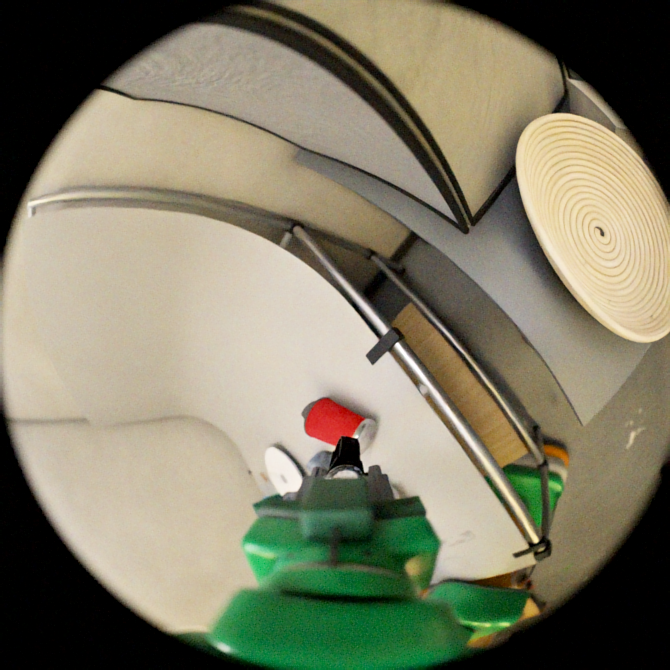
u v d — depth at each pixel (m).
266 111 0.148
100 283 0.256
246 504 0.772
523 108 0.071
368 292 1.137
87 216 0.148
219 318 0.533
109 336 0.347
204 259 0.412
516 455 0.476
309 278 0.448
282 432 0.602
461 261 0.218
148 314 0.408
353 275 0.970
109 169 0.153
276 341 0.544
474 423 0.580
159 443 0.712
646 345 0.060
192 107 0.181
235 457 0.927
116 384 0.447
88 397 0.365
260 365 0.602
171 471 0.662
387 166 0.179
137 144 0.164
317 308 0.461
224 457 0.890
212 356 0.618
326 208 0.611
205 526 0.569
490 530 0.225
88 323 0.274
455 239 0.219
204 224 0.355
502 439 0.514
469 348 0.871
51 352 0.185
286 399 0.571
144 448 0.638
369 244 0.860
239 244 0.417
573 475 0.460
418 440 0.334
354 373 0.417
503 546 0.196
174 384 0.650
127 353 0.423
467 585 0.197
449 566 0.258
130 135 0.133
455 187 0.135
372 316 0.391
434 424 0.317
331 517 0.071
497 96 0.061
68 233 0.126
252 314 0.527
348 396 0.429
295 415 0.550
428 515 0.312
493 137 0.102
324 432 0.365
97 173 0.133
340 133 0.144
